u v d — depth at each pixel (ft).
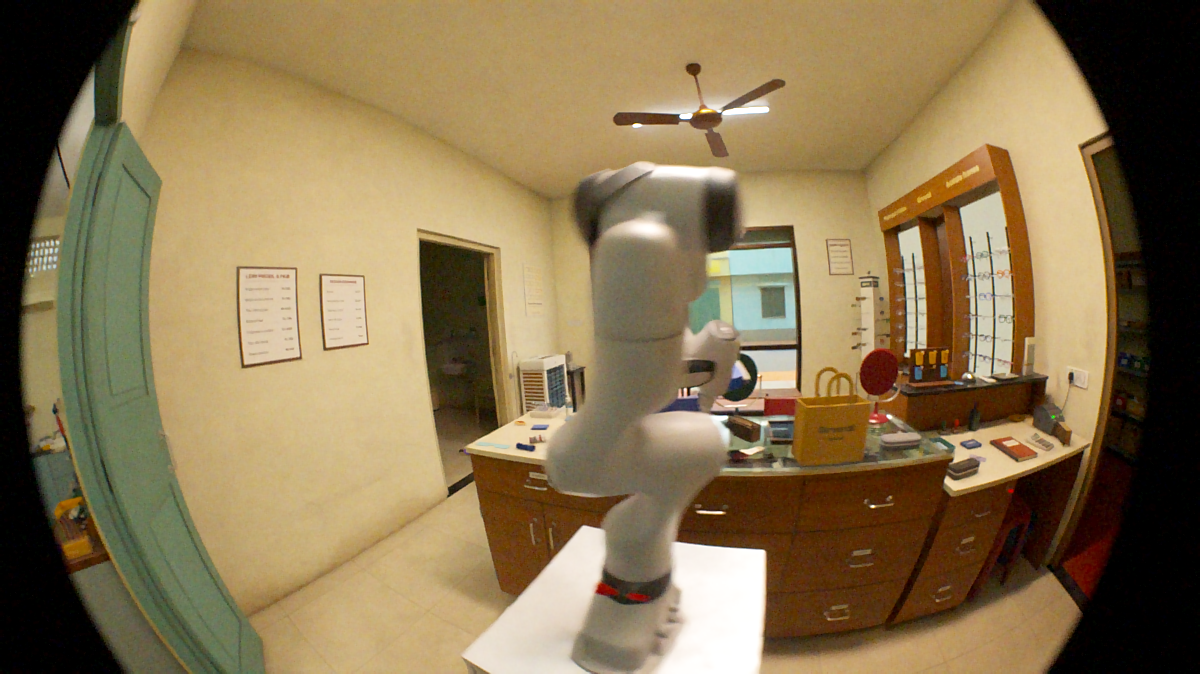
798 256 10.676
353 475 5.388
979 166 2.655
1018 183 1.955
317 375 4.892
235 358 3.363
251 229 3.496
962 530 1.794
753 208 11.095
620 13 3.910
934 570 1.927
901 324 7.759
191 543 1.597
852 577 2.418
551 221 14.232
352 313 5.643
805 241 10.494
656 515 1.307
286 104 3.488
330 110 4.466
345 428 5.376
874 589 2.284
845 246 9.847
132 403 1.137
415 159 6.975
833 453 2.593
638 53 5.047
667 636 1.194
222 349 3.138
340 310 5.374
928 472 2.072
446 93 5.743
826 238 10.147
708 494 3.023
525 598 1.698
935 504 2.011
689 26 4.123
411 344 7.185
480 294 16.045
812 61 4.336
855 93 4.907
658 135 8.635
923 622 1.881
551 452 1.333
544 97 6.532
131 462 0.914
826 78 4.748
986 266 3.541
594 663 1.165
